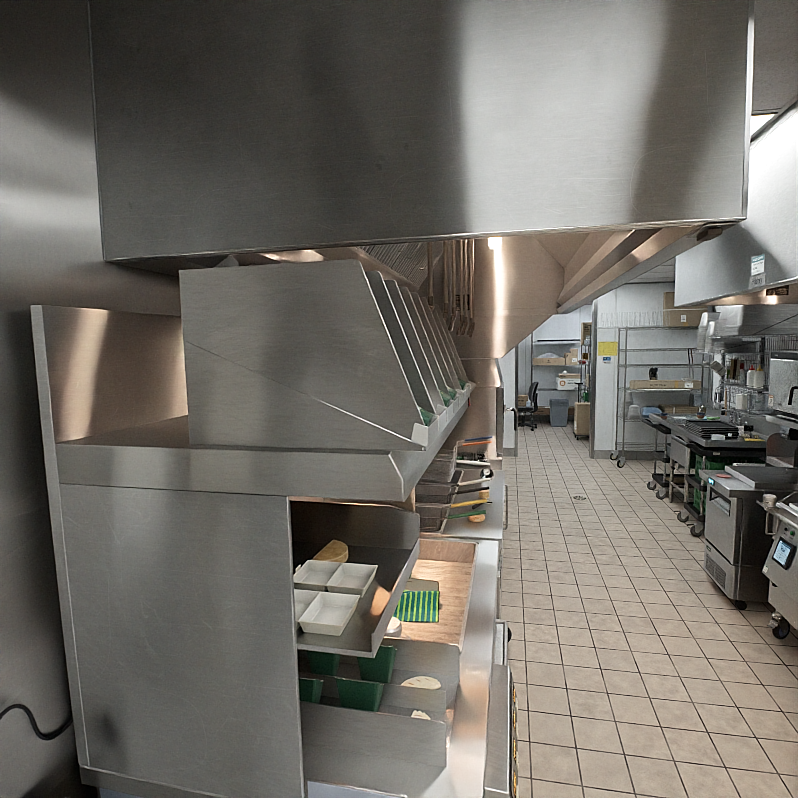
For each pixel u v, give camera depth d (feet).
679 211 3.152
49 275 3.607
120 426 3.957
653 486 20.286
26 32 3.385
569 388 37.188
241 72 3.675
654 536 15.477
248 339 3.076
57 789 3.654
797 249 6.058
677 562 13.597
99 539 3.374
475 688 4.450
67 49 3.714
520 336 13.017
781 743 7.313
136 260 4.136
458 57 3.337
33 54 3.442
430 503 9.741
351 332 2.928
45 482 3.587
